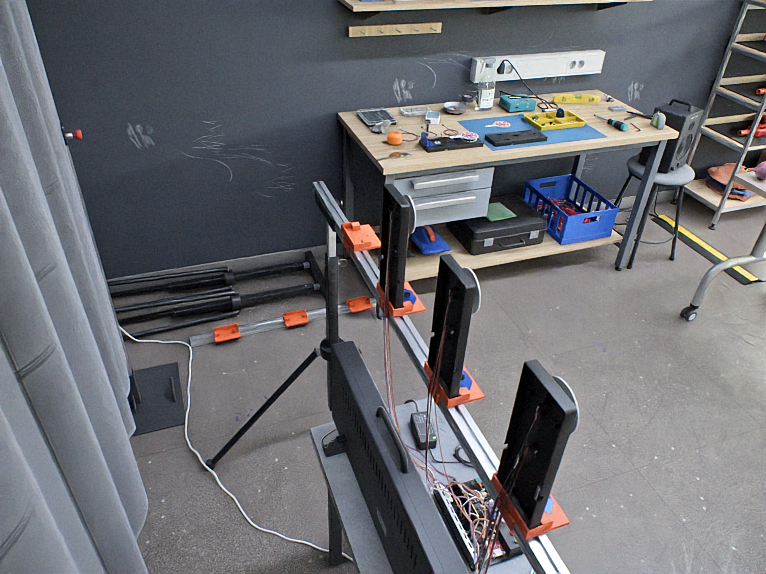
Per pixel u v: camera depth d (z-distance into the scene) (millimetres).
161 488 1979
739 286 3073
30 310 786
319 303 2809
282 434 2180
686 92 3359
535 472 829
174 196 2656
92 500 994
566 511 1976
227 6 2301
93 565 1031
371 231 1502
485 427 2248
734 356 2634
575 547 1874
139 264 2782
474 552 1197
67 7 2124
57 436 885
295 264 2947
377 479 1156
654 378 2500
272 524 1892
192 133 2527
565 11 2814
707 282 2698
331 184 2898
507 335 2682
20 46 1085
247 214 2831
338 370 1315
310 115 2664
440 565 940
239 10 2323
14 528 613
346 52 2562
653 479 2093
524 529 850
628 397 2406
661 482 2084
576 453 2169
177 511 1914
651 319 2820
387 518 1136
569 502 2004
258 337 2599
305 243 3038
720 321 2831
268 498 1966
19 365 790
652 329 2761
